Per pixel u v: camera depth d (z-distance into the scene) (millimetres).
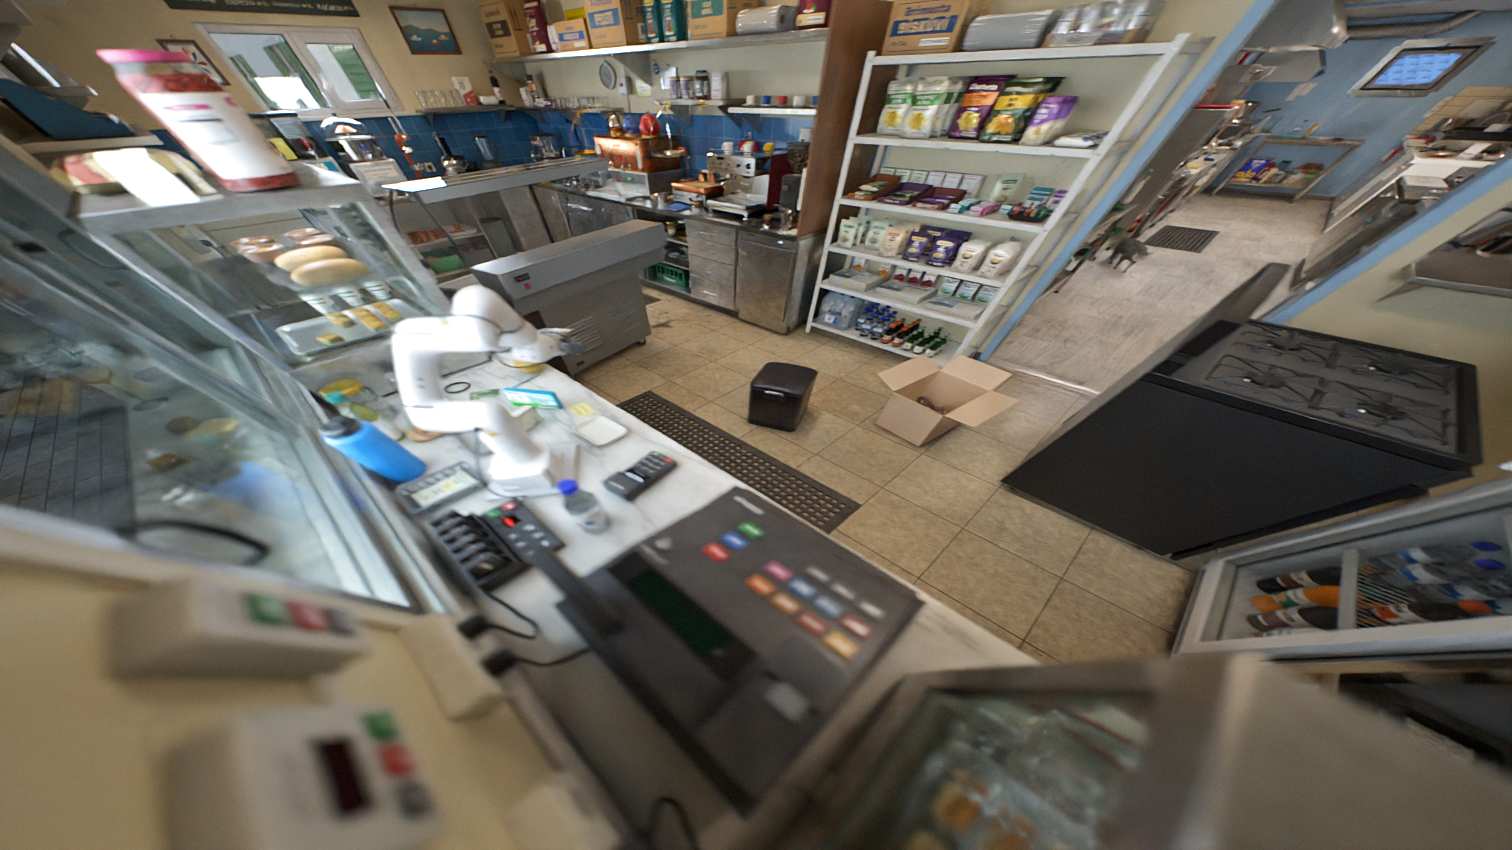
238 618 259
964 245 2068
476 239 4207
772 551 645
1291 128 5666
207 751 202
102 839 166
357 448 806
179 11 2545
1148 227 5054
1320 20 2896
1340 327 1676
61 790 168
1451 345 1534
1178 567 1613
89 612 233
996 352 2875
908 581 1591
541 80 3657
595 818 385
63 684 197
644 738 568
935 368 2195
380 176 3345
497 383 1250
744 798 450
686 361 2865
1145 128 1647
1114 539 1715
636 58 2789
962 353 2445
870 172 2417
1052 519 1797
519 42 3142
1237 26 1373
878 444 2184
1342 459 1075
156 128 2765
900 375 2110
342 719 264
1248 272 3895
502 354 935
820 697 460
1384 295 1554
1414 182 3251
